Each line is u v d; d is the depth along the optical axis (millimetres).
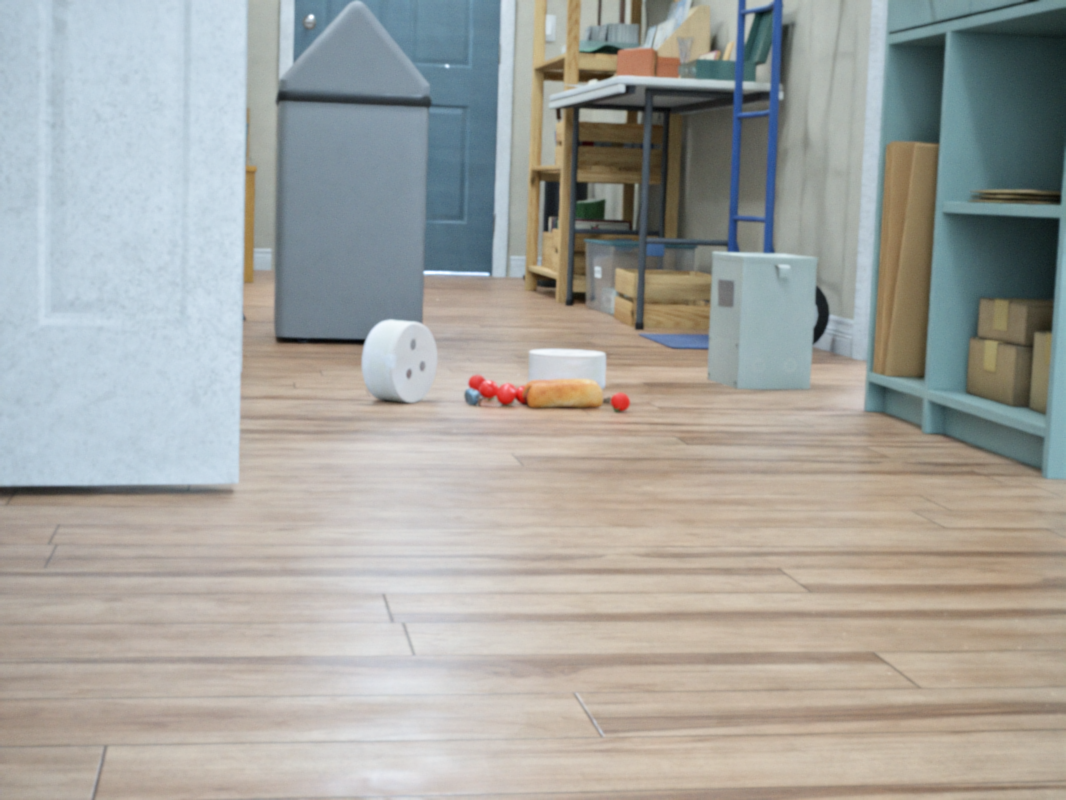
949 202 3015
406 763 1222
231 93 2176
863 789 1203
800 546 2042
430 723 1316
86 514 2077
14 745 1229
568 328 5193
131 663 1448
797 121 5085
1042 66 3044
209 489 2275
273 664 1461
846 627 1661
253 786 1164
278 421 2945
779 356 3730
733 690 1434
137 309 2185
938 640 1623
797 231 5069
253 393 3321
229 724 1295
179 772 1186
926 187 3186
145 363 2189
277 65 7881
